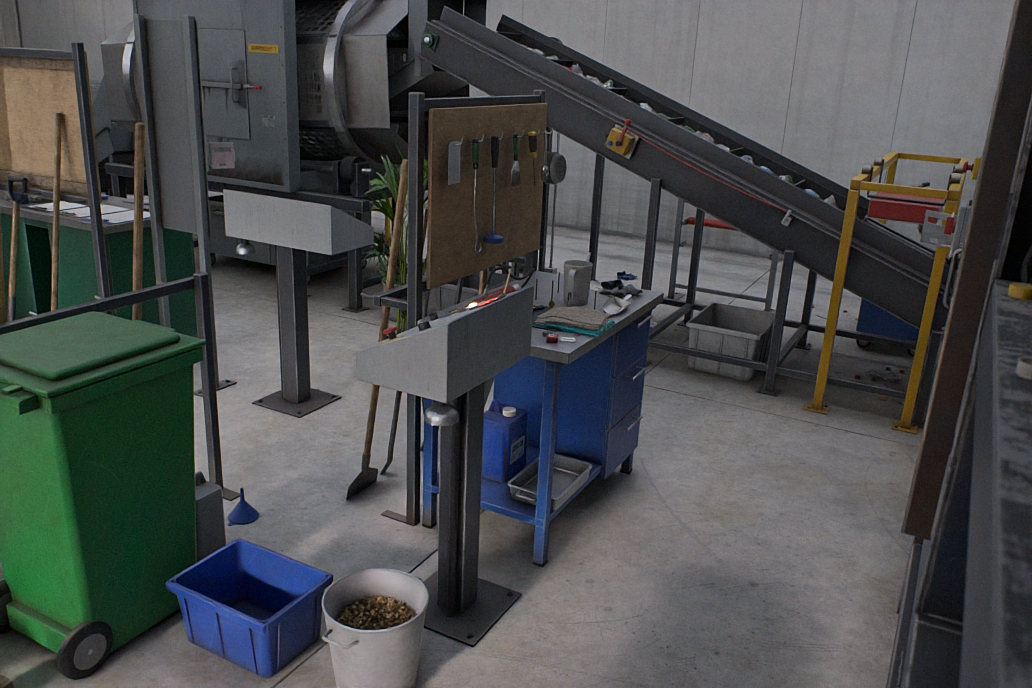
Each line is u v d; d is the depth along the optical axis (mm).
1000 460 648
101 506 2345
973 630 551
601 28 8522
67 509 2261
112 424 2315
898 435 4354
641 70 8443
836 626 2824
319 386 4602
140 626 2577
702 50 8115
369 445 3447
